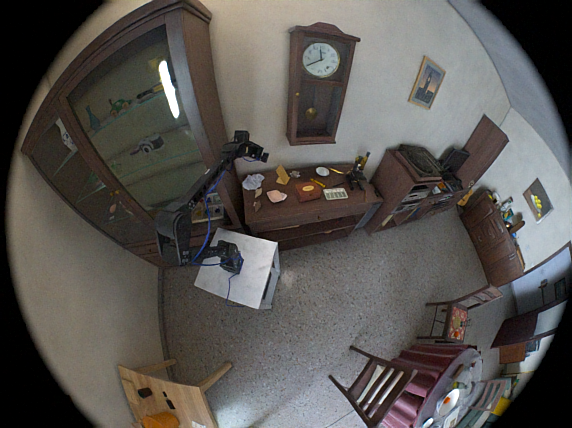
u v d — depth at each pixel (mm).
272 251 864
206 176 435
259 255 847
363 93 804
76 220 418
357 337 1252
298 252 1740
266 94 740
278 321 1343
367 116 971
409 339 1171
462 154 1236
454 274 1557
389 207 1430
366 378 715
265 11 311
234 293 728
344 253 1751
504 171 1081
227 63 523
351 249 1780
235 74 591
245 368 1051
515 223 952
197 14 163
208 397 785
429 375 514
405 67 596
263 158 738
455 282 1487
